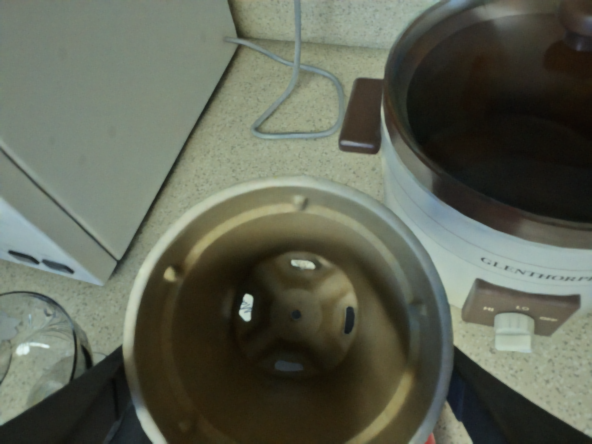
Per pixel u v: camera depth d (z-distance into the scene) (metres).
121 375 0.126
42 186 0.372
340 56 0.633
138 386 0.127
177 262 0.144
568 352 0.389
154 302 0.139
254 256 0.199
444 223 0.306
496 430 0.104
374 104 0.378
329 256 0.206
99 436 0.114
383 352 0.167
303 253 0.213
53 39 0.353
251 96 0.614
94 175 0.424
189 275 0.152
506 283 0.323
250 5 0.632
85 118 0.400
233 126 0.589
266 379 0.200
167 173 0.541
